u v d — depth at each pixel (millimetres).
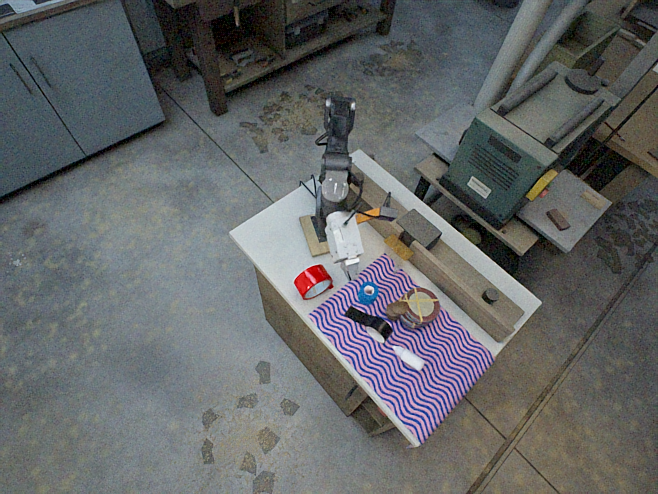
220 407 1744
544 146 1191
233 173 2437
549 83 1358
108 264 2056
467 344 1075
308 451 1683
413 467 1684
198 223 2229
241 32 2841
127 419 1691
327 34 2963
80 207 2223
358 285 1140
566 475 1715
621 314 2143
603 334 2073
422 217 1176
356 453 1694
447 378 1023
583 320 2106
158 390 1760
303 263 1165
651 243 2412
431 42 3347
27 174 2137
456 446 1739
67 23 1784
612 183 1816
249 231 1208
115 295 1972
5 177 2067
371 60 3149
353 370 1016
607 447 1787
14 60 1742
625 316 2138
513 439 1776
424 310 1042
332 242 862
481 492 1658
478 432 1776
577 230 1412
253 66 2697
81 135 2197
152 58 2704
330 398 1800
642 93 1872
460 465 1702
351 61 3122
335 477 1642
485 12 3673
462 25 3525
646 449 1796
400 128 2765
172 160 2452
